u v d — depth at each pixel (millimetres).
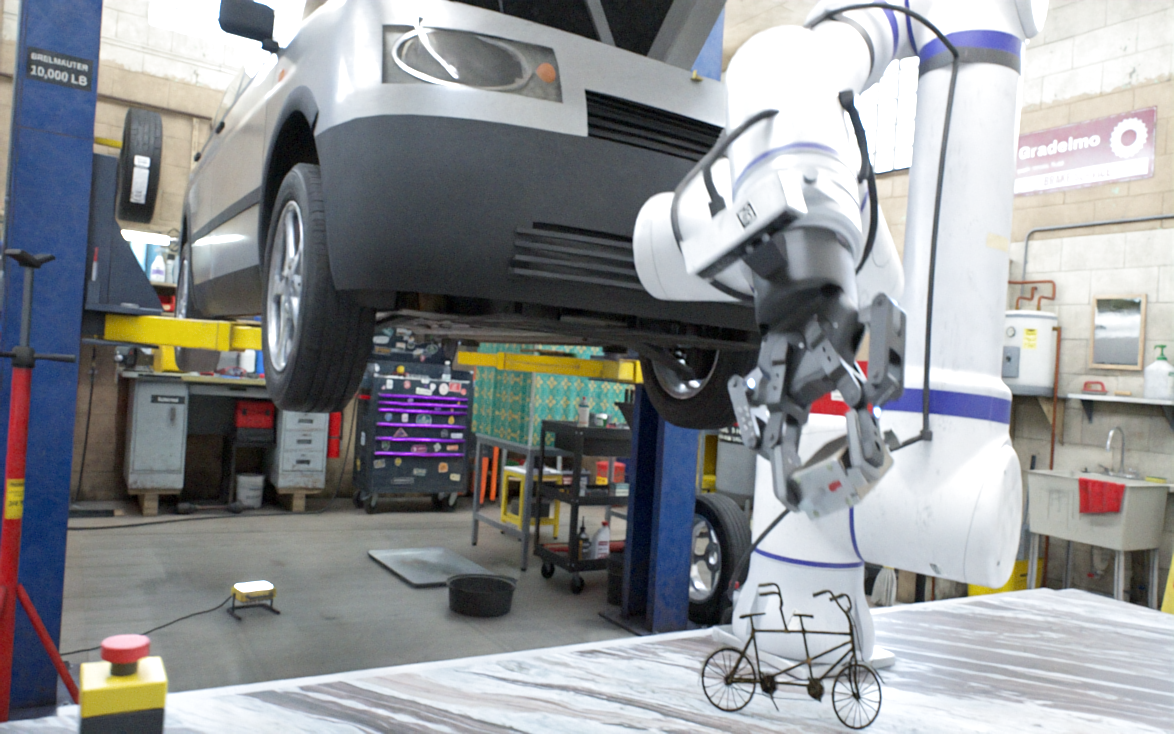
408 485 7228
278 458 6819
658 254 854
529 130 1986
